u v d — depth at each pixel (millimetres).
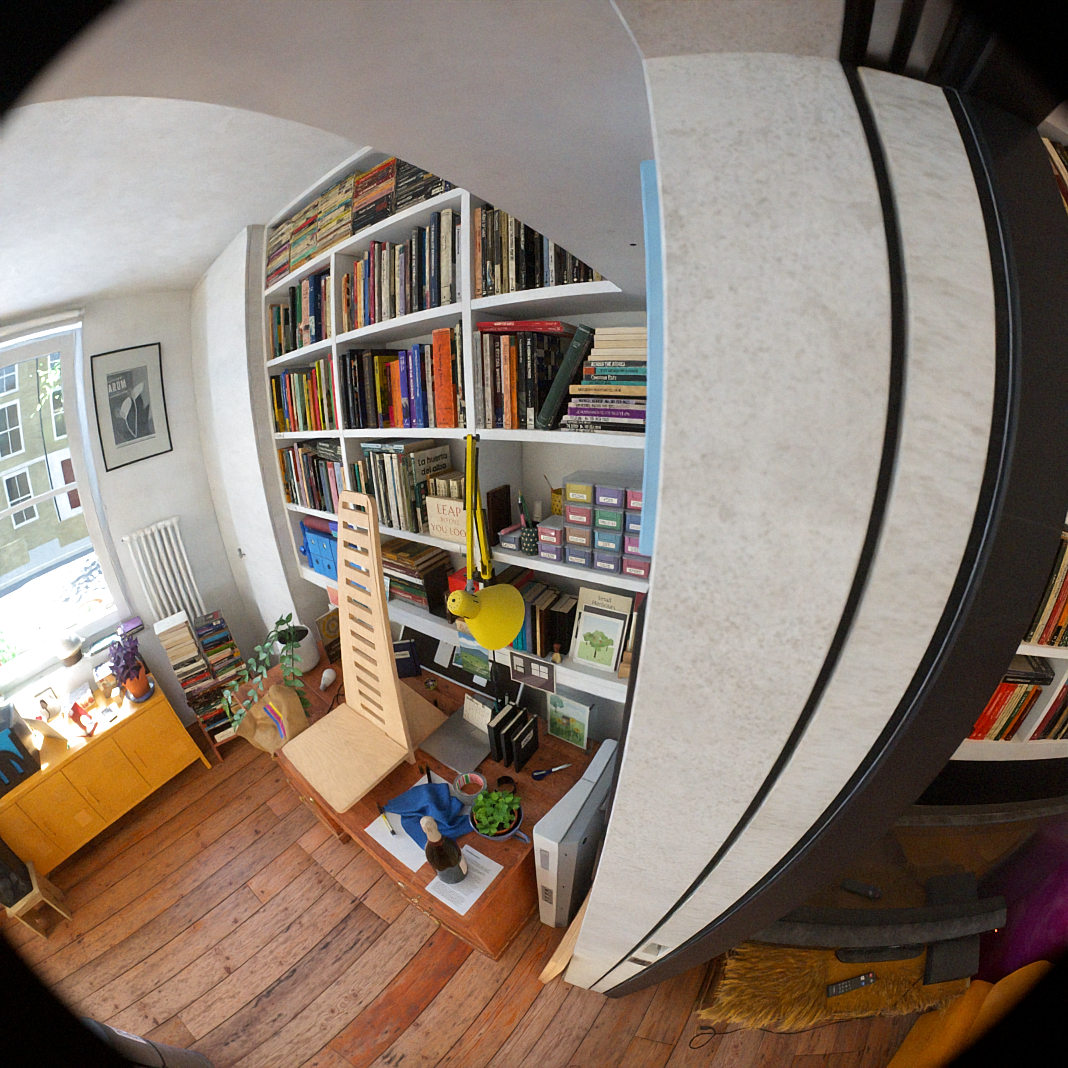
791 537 146
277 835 1277
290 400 1297
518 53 97
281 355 1279
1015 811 246
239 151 577
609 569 892
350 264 1029
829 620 147
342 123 132
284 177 814
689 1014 588
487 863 788
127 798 969
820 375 121
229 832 1198
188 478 1784
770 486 145
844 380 117
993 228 55
